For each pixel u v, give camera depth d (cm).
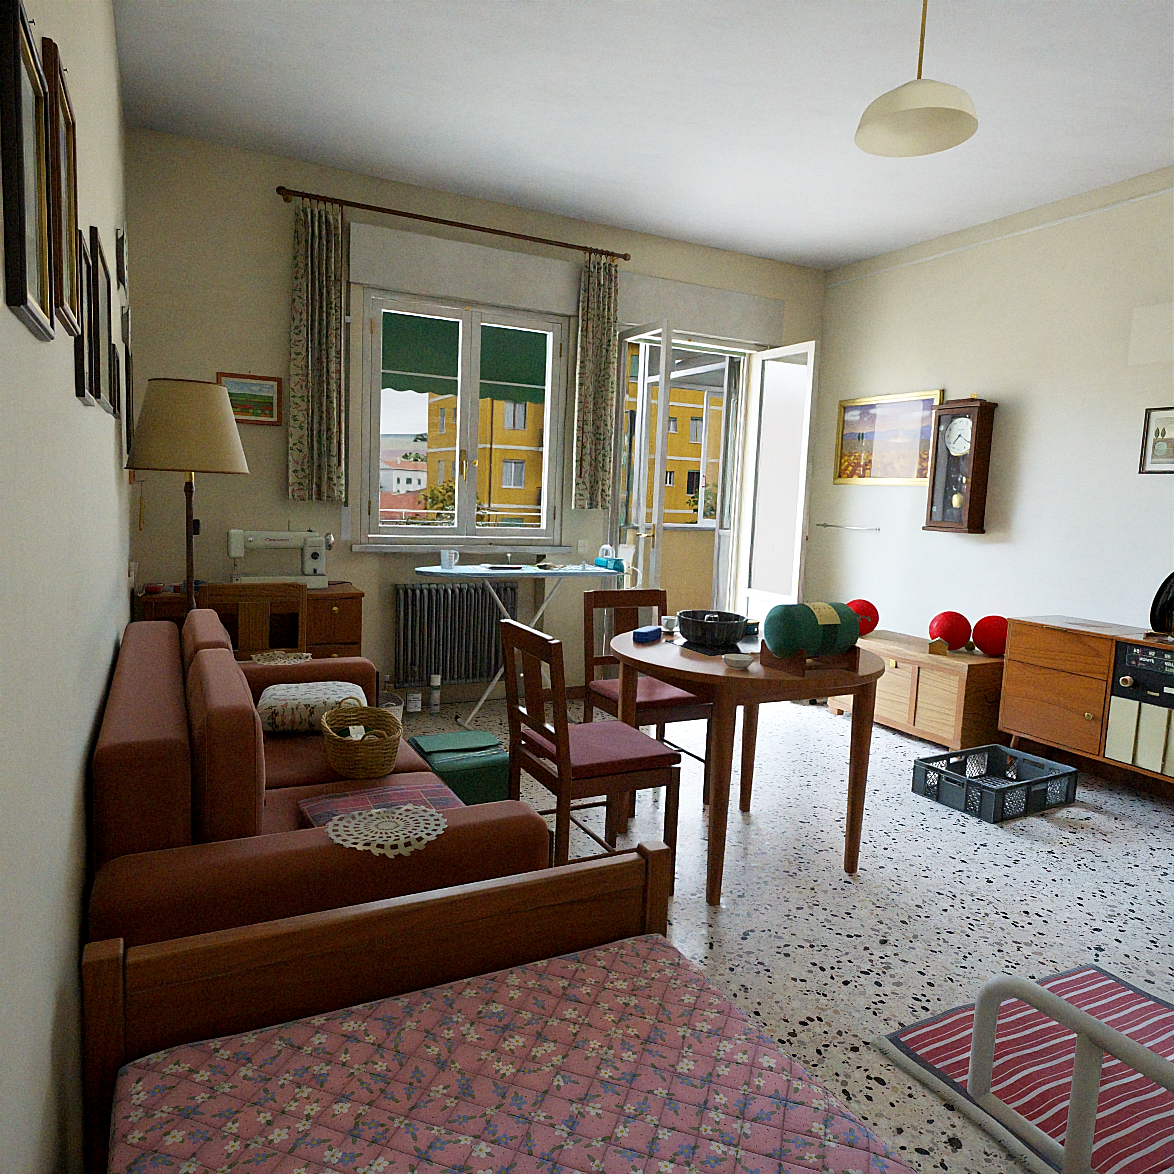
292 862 147.1
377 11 273.5
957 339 468.5
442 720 450.1
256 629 338.8
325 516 429.3
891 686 455.9
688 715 333.4
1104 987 221.1
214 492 404.1
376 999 133.0
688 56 293.5
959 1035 198.4
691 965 140.5
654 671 259.3
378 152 390.1
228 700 163.5
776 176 399.3
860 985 219.0
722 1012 127.4
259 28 286.8
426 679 470.3
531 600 503.8
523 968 136.7
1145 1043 198.9
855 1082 182.3
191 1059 111.7
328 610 386.5
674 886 270.2
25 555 88.1
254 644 339.9
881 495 519.5
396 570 463.7
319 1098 106.2
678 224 476.0
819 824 327.0
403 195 428.5
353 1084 108.9
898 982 221.1
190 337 391.7
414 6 269.7
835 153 370.2
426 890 157.5
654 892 154.2
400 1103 105.9
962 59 288.1
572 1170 96.6
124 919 134.0
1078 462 407.4
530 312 468.7
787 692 262.8
